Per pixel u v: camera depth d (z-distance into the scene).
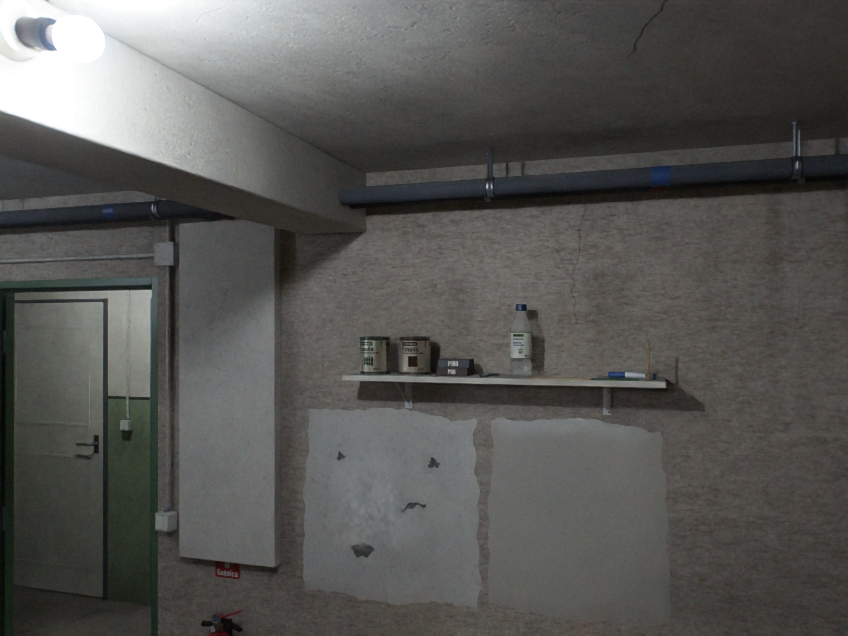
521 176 1.989
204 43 1.275
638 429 2.091
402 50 1.310
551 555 2.162
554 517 2.160
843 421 1.927
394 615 2.324
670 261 2.069
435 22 1.189
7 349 3.077
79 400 4.783
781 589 1.970
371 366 2.208
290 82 1.481
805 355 1.957
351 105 1.638
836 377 1.933
